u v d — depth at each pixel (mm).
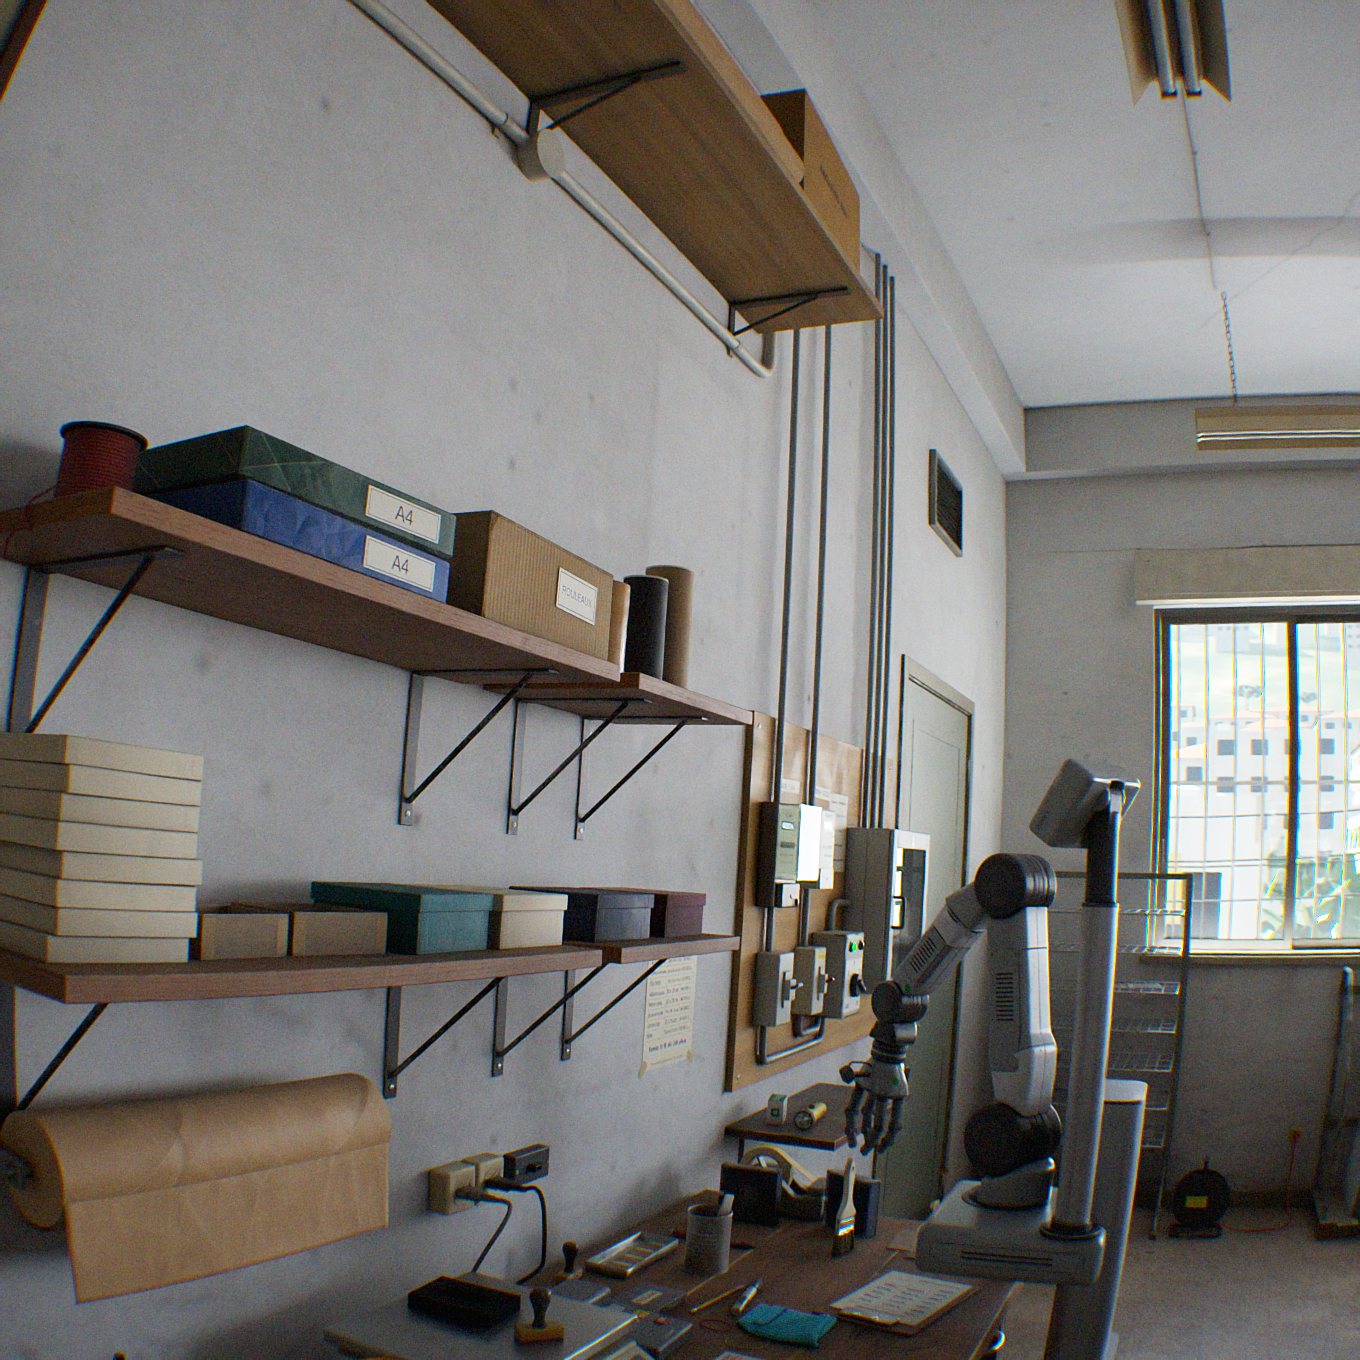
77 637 1038
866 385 3397
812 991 2682
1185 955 4708
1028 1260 1450
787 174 1966
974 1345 1427
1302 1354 2633
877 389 3385
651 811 2118
